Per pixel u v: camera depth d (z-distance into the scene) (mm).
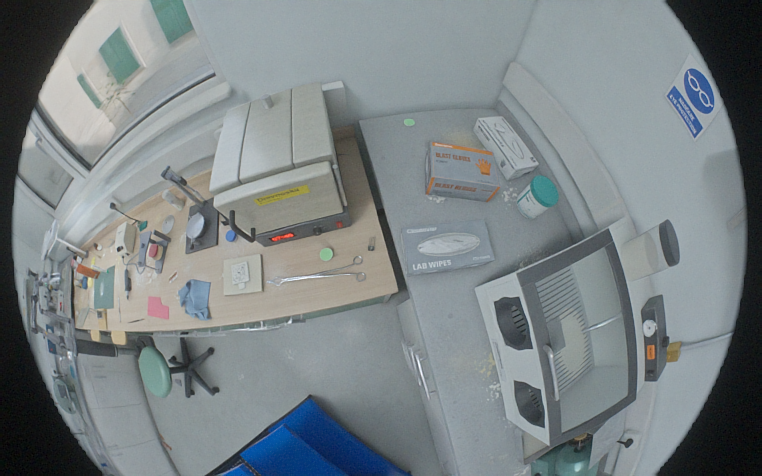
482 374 465
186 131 540
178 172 676
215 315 582
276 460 608
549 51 425
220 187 398
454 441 394
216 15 265
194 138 543
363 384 1202
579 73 365
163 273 623
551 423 229
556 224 617
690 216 140
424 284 554
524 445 347
